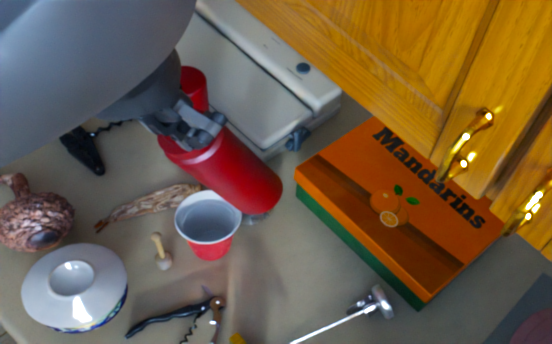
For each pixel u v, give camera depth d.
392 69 0.579
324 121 1.160
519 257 1.115
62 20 0.278
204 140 0.506
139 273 0.964
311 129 1.142
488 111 0.511
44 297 0.839
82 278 0.859
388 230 0.987
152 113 0.510
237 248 1.016
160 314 0.940
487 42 0.468
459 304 1.047
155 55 0.333
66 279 0.854
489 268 1.091
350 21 0.567
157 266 0.973
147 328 0.927
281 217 1.059
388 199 1.015
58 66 0.286
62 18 0.277
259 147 1.064
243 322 0.959
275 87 1.113
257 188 0.709
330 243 1.054
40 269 0.861
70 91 0.298
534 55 0.447
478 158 0.560
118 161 1.049
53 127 0.308
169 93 0.480
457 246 0.998
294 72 1.119
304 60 1.138
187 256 0.993
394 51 0.548
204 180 0.656
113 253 0.899
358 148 1.052
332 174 1.017
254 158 0.696
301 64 1.126
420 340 1.002
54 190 1.002
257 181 0.703
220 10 1.155
